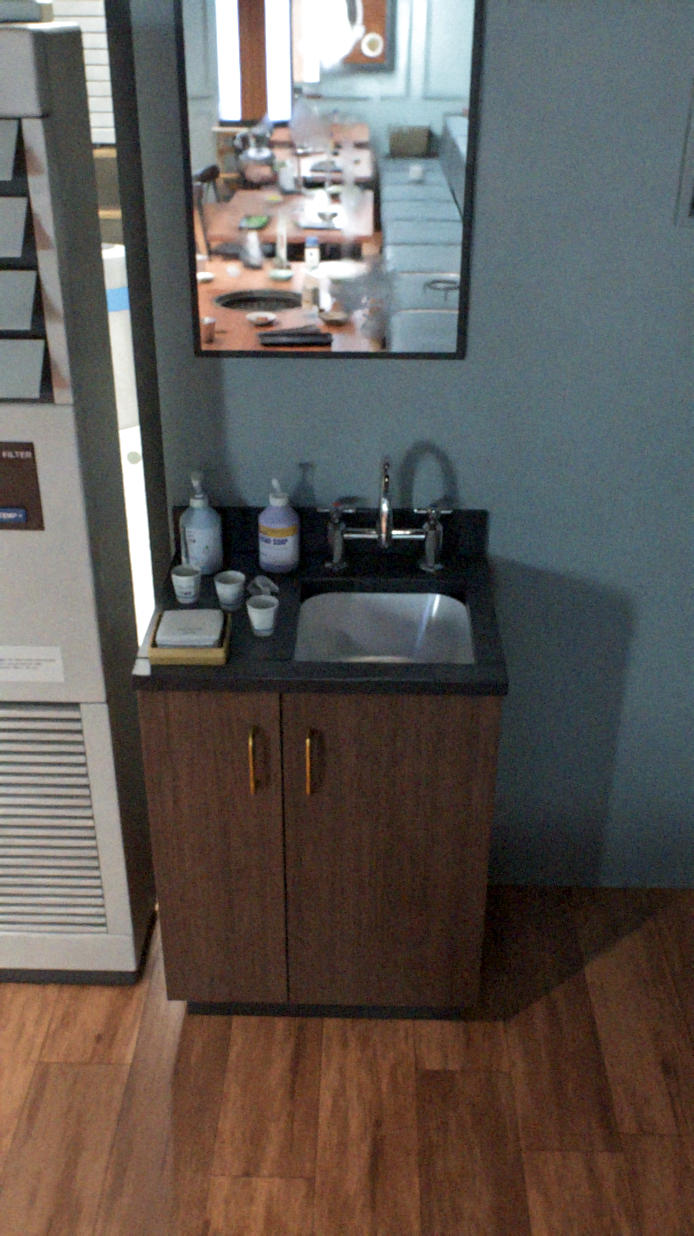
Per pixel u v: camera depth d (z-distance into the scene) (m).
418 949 2.102
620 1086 2.138
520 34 1.797
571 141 1.869
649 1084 2.142
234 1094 2.119
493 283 1.981
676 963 2.411
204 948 2.114
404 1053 2.203
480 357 2.043
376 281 1.966
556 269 1.967
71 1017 2.278
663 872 2.594
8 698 1.997
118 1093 2.120
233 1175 1.973
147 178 1.913
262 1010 2.275
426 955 2.108
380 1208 1.921
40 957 2.289
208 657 1.835
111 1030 2.250
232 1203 1.928
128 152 1.927
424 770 1.910
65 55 1.661
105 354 1.942
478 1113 2.085
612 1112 2.088
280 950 2.111
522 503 2.174
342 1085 2.138
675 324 2.006
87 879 2.193
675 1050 2.211
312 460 2.144
